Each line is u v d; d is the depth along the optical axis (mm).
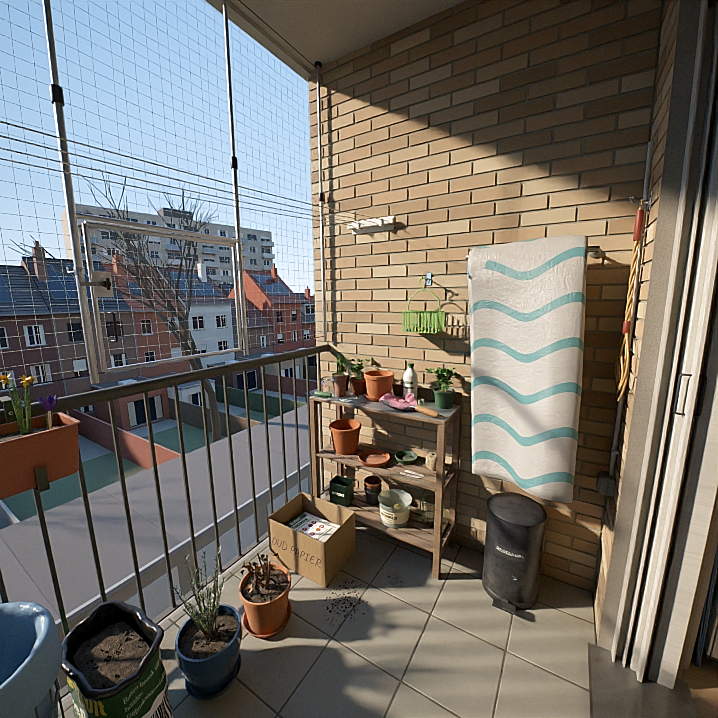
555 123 1315
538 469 1215
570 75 1266
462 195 1542
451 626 1355
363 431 2043
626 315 1172
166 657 1238
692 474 996
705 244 913
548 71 1300
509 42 1357
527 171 1392
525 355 1291
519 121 1379
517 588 1405
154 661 923
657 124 1082
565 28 1250
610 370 1344
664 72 1032
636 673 1146
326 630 1344
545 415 1211
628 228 1247
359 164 1791
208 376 1374
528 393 1270
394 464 1753
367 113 1723
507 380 1364
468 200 1532
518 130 1386
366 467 1723
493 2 1359
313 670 1194
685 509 1017
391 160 1694
